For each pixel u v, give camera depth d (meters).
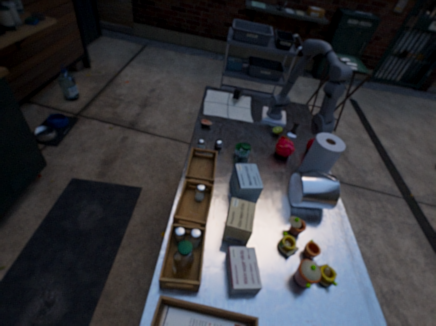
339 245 0.960
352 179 2.626
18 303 1.408
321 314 0.772
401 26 4.069
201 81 3.679
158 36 4.455
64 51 2.860
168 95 3.245
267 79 2.895
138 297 1.518
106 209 1.901
